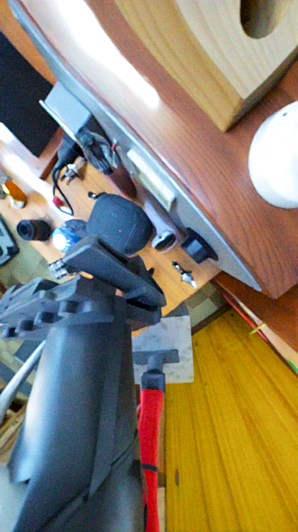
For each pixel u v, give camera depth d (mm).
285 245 106
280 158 76
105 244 60
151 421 227
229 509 359
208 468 446
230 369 722
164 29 60
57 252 313
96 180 265
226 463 426
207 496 399
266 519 321
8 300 57
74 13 71
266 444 399
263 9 57
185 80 74
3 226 1040
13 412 1747
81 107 119
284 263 110
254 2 56
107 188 268
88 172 261
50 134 222
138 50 74
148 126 88
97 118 124
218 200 100
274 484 339
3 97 146
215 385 710
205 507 388
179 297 328
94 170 259
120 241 167
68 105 118
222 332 975
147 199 271
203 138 89
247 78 57
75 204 280
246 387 593
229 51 54
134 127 89
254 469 376
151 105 84
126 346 69
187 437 583
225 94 64
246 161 91
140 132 90
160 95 82
